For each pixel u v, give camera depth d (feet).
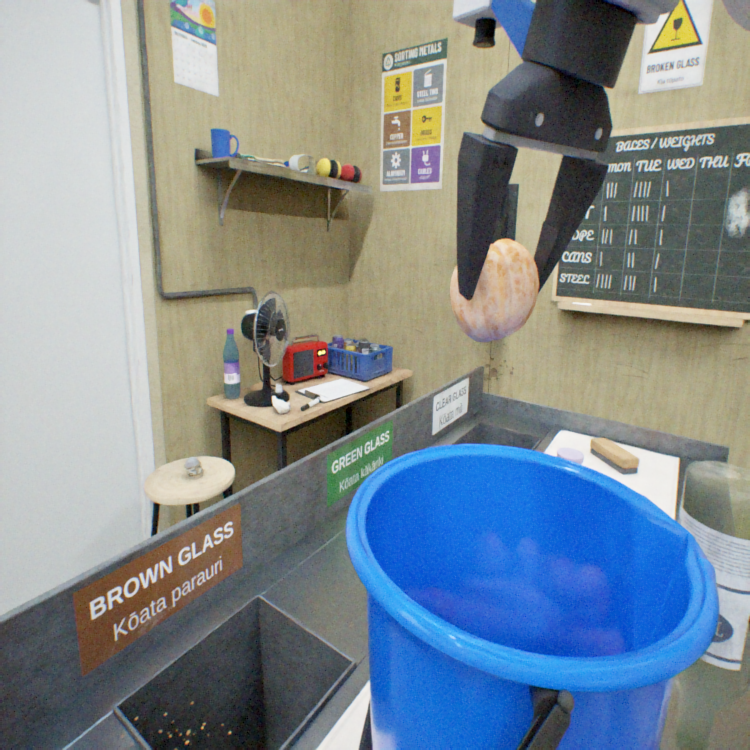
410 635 0.939
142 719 1.844
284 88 7.580
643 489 3.507
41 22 4.948
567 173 1.068
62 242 5.347
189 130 6.286
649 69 6.119
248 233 7.308
